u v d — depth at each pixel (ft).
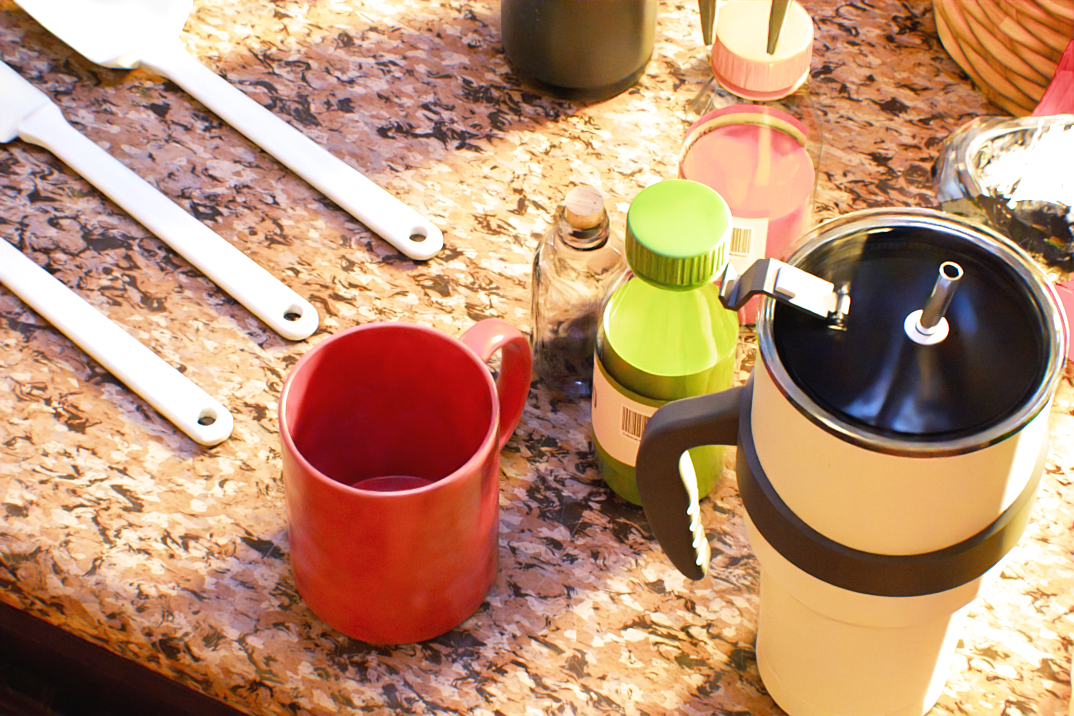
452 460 3.847
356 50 4.397
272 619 3.783
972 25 4.307
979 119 3.864
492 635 3.773
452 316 4.090
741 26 3.745
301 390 3.661
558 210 4.211
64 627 3.900
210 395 4.001
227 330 4.070
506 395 3.882
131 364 4.001
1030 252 3.762
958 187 3.774
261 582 3.817
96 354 4.013
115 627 3.832
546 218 4.202
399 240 4.142
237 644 3.773
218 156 4.264
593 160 4.270
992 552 3.333
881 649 3.502
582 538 3.867
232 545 3.852
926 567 3.296
